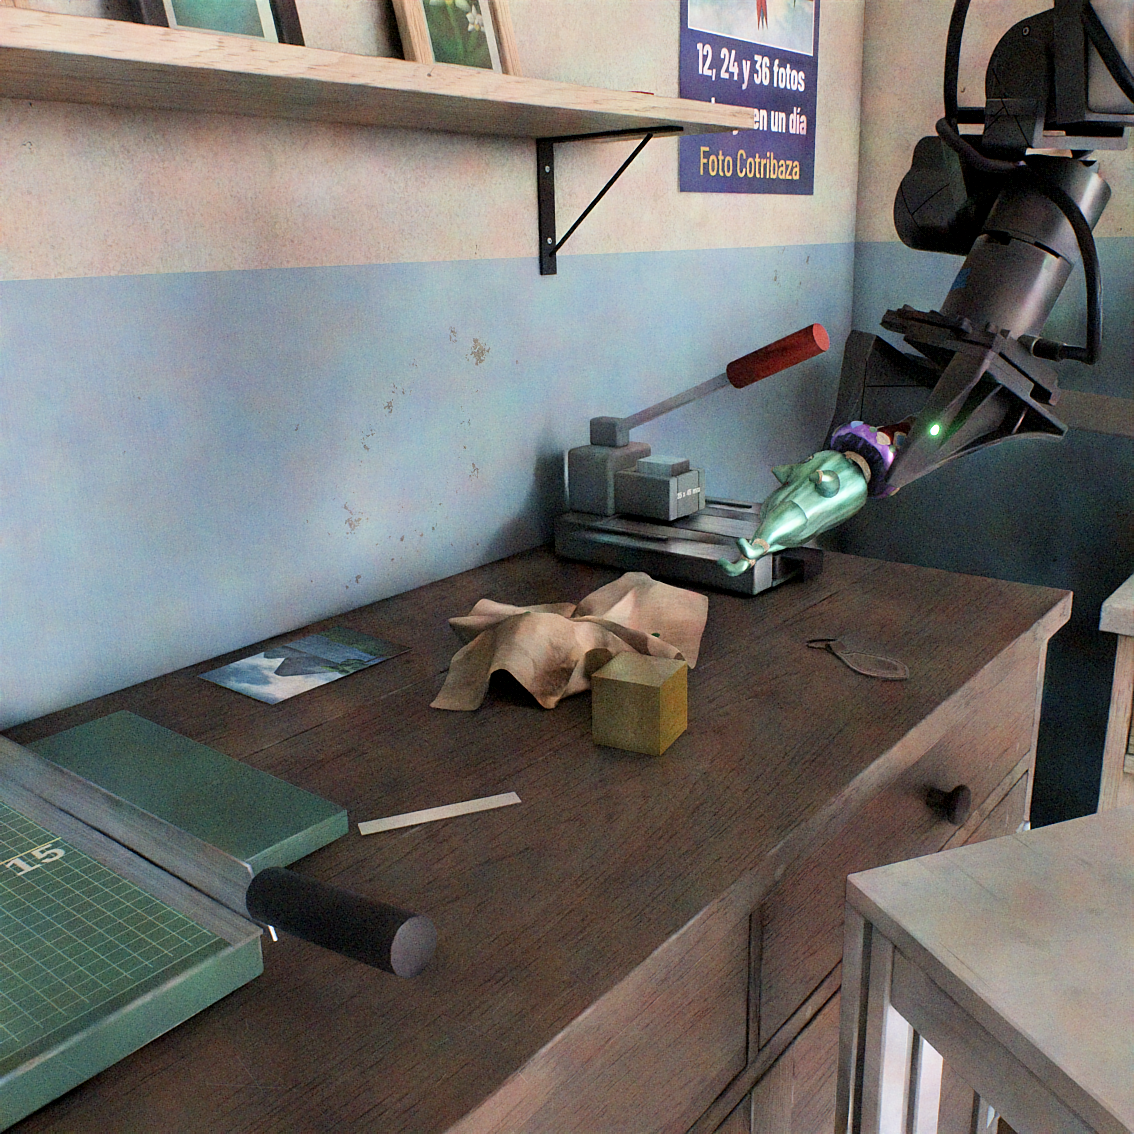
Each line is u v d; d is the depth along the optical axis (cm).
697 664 91.2
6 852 59.4
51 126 78.4
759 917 66.8
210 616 95.2
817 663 90.6
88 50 60.0
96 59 61.4
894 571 114.4
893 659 90.2
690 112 103.9
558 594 110.0
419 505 112.3
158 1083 46.9
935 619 100.0
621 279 132.6
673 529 113.2
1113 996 48.6
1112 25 55.8
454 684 87.5
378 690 87.6
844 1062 60.9
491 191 113.4
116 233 83.3
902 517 184.3
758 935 67.1
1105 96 56.8
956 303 64.0
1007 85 60.9
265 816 64.1
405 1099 45.7
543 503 127.7
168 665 92.8
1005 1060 48.2
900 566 116.0
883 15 167.3
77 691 86.8
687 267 143.1
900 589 108.6
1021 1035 46.7
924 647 93.4
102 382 84.3
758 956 67.6
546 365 124.2
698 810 68.0
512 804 69.3
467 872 62.0
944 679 86.7
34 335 79.8
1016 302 62.4
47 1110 45.6
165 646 92.3
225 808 65.1
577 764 74.3
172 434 89.6
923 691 84.5
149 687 89.4
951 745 90.1
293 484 99.8
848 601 105.5
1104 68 56.4
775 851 63.6
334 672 90.9
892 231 174.1
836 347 179.1
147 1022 47.9
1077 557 168.0
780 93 153.4
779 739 77.2
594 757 75.3
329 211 98.1
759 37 147.1
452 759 75.6
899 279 175.1
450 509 115.9
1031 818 182.5
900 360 66.6
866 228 176.6
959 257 168.5
